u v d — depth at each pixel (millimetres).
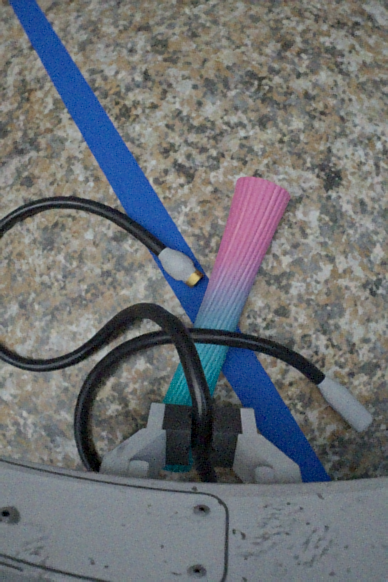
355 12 220
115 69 222
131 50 223
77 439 196
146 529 82
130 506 88
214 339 176
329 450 197
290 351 182
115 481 96
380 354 201
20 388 207
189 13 224
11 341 209
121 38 224
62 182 216
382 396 199
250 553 77
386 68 215
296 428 199
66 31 227
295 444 198
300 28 220
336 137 212
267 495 94
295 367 185
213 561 74
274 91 216
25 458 203
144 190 213
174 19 224
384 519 84
